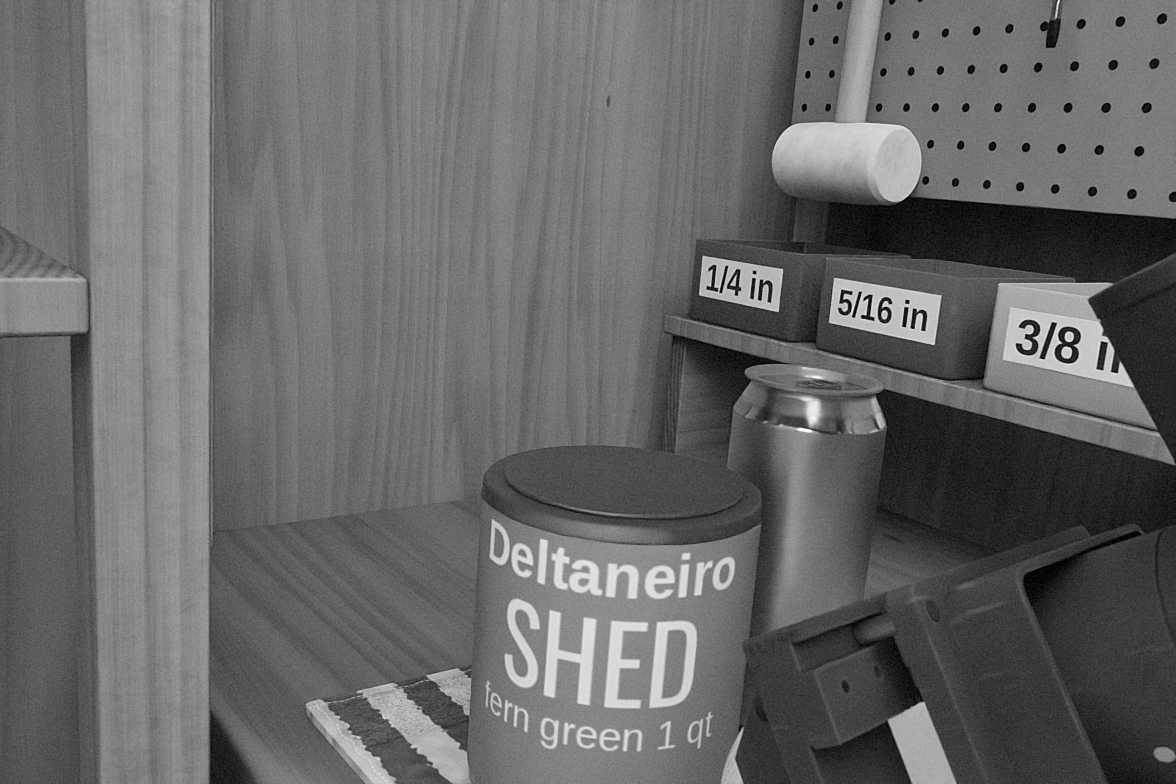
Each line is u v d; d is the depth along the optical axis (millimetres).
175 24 338
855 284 698
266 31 676
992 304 654
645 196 873
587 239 849
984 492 847
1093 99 671
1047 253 792
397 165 744
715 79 889
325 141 712
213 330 636
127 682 372
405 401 785
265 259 705
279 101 689
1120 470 756
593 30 812
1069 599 243
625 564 368
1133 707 226
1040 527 809
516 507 382
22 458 645
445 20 743
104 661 366
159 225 347
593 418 889
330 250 729
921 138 776
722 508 389
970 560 741
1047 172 698
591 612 372
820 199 807
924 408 889
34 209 622
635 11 831
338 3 698
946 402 643
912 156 763
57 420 652
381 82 725
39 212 623
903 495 911
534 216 816
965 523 863
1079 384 578
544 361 849
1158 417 225
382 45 721
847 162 757
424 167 756
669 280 905
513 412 842
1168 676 221
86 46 326
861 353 698
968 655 236
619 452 452
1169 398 217
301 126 701
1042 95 698
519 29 777
